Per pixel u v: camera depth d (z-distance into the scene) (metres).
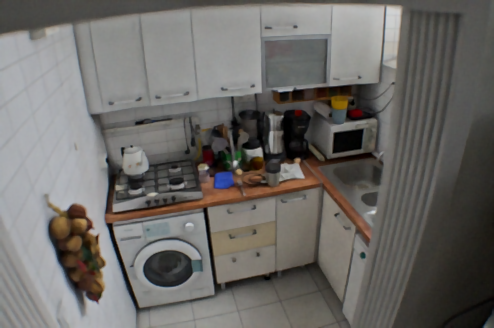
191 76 2.105
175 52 2.016
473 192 0.987
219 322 2.382
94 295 1.280
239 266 2.528
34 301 0.847
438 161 0.777
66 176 1.430
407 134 0.892
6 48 0.926
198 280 2.479
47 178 1.191
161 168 2.510
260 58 2.182
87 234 1.218
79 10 0.443
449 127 0.732
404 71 0.851
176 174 2.425
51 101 1.337
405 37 0.819
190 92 2.145
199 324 2.364
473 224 1.067
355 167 2.606
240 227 2.372
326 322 2.347
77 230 1.173
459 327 1.447
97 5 0.448
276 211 2.396
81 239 1.187
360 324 1.283
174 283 2.389
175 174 2.425
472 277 1.243
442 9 0.597
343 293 2.289
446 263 1.119
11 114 0.938
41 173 1.137
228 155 2.498
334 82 2.396
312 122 2.839
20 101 1.014
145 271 2.271
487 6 0.621
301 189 2.346
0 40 0.887
